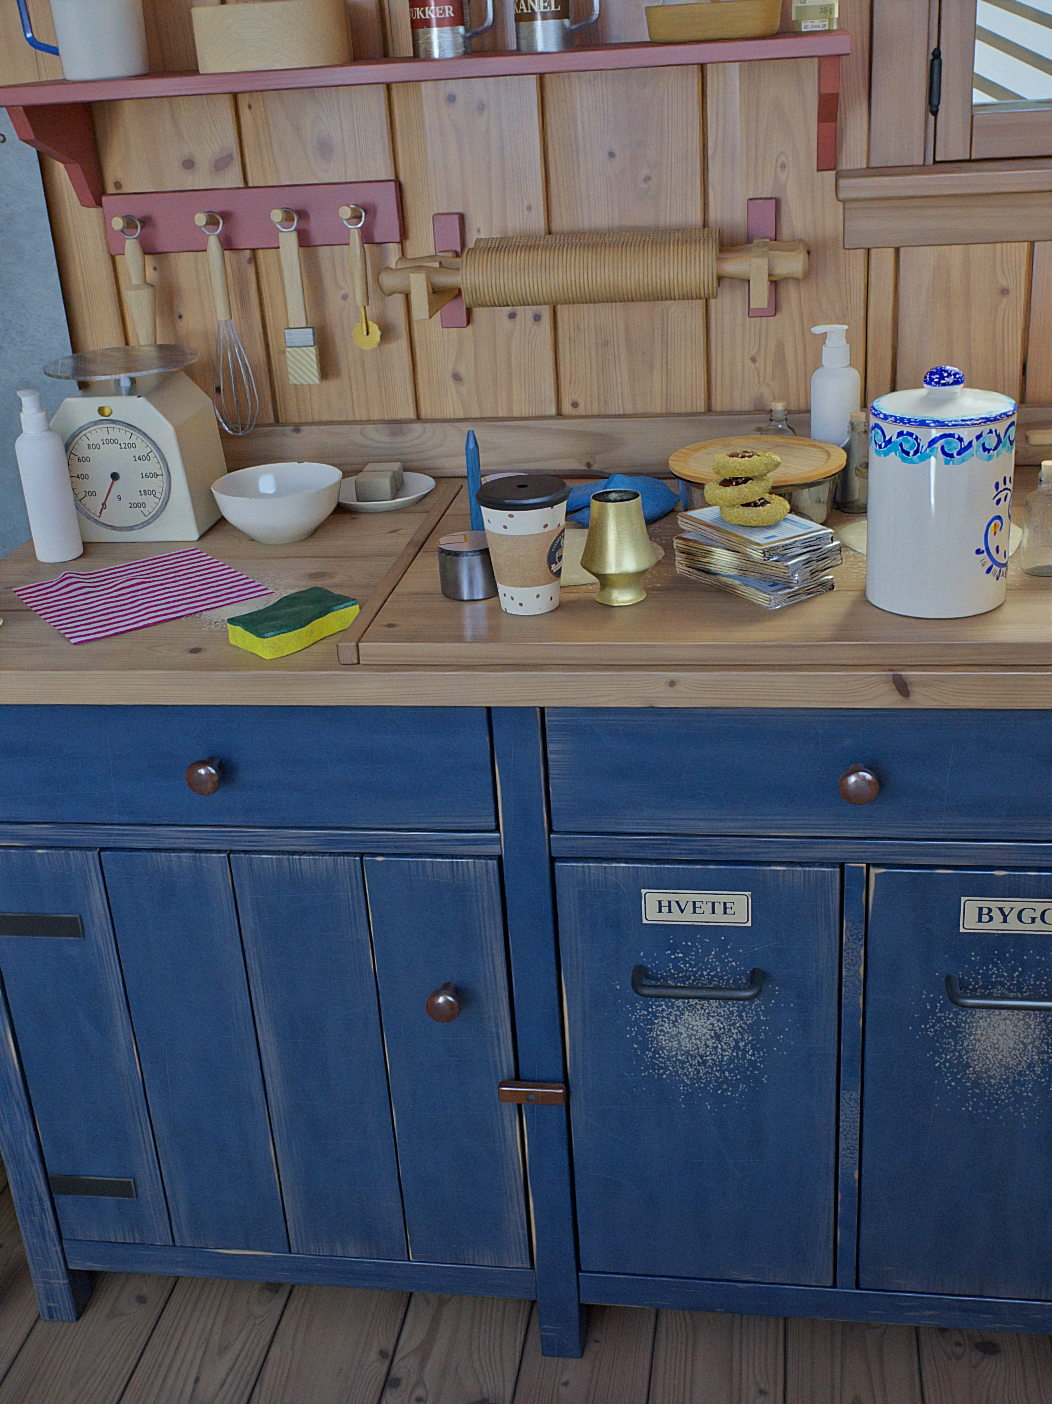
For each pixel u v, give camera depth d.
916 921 1.441
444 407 1.942
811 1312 1.646
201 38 1.646
